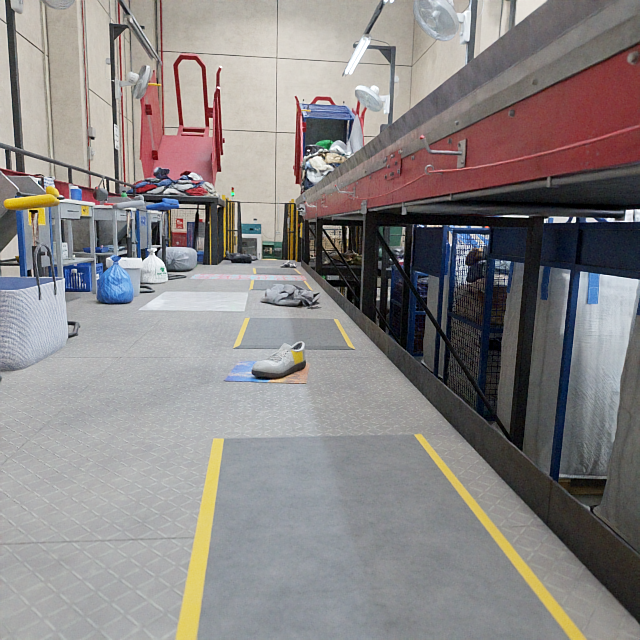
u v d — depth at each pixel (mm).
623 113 917
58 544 1024
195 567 957
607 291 3405
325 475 1313
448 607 864
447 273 5723
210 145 10636
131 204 4594
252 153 15912
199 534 1061
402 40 15812
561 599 908
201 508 1162
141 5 14565
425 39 14664
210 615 832
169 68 15288
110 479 1288
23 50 8188
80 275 4660
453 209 2466
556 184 1142
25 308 2190
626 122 909
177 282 5651
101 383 2050
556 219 11632
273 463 1371
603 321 3418
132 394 1929
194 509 1163
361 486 1262
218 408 1806
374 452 1456
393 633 805
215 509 1142
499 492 1275
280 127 15870
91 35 11395
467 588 911
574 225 3114
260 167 16003
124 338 2856
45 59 8913
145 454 1432
